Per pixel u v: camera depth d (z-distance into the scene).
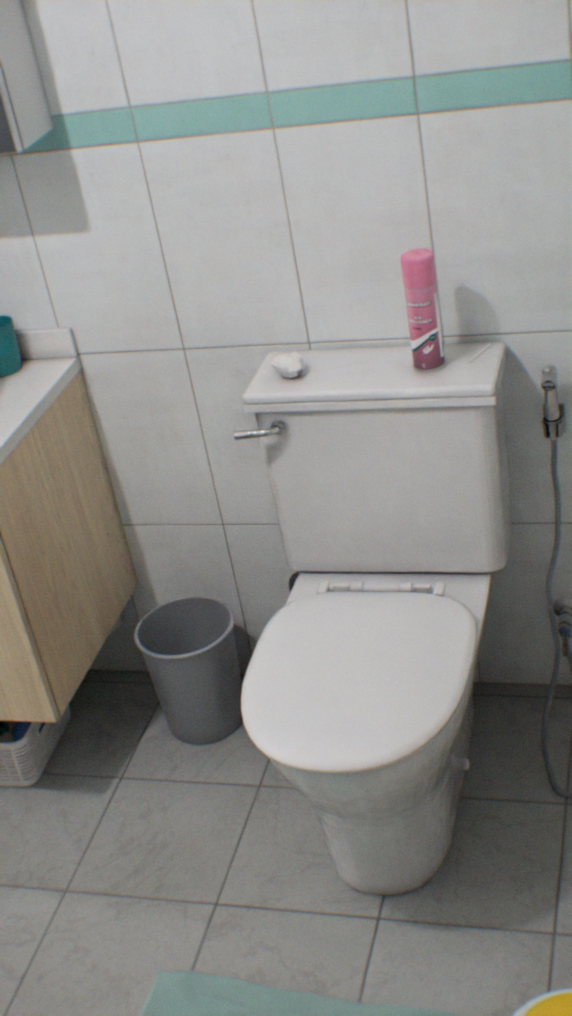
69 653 2.470
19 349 2.517
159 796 2.570
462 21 2.000
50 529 2.398
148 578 2.776
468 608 2.265
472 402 2.143
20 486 2.289
